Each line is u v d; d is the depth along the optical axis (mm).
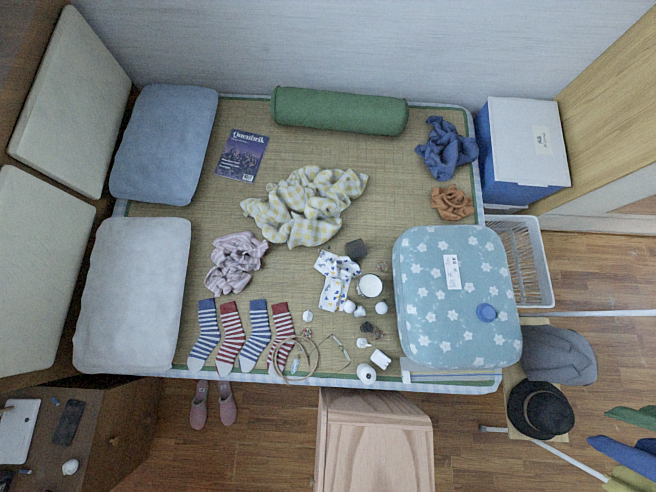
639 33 1047
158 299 1041
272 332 1114
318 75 1376
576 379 1116
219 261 1139
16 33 899
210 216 1244
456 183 1292
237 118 1382
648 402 1512
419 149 1334
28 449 980
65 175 1028
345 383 1071
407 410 1002
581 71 1279
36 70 948
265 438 1460
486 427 1452
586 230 1686
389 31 1150
